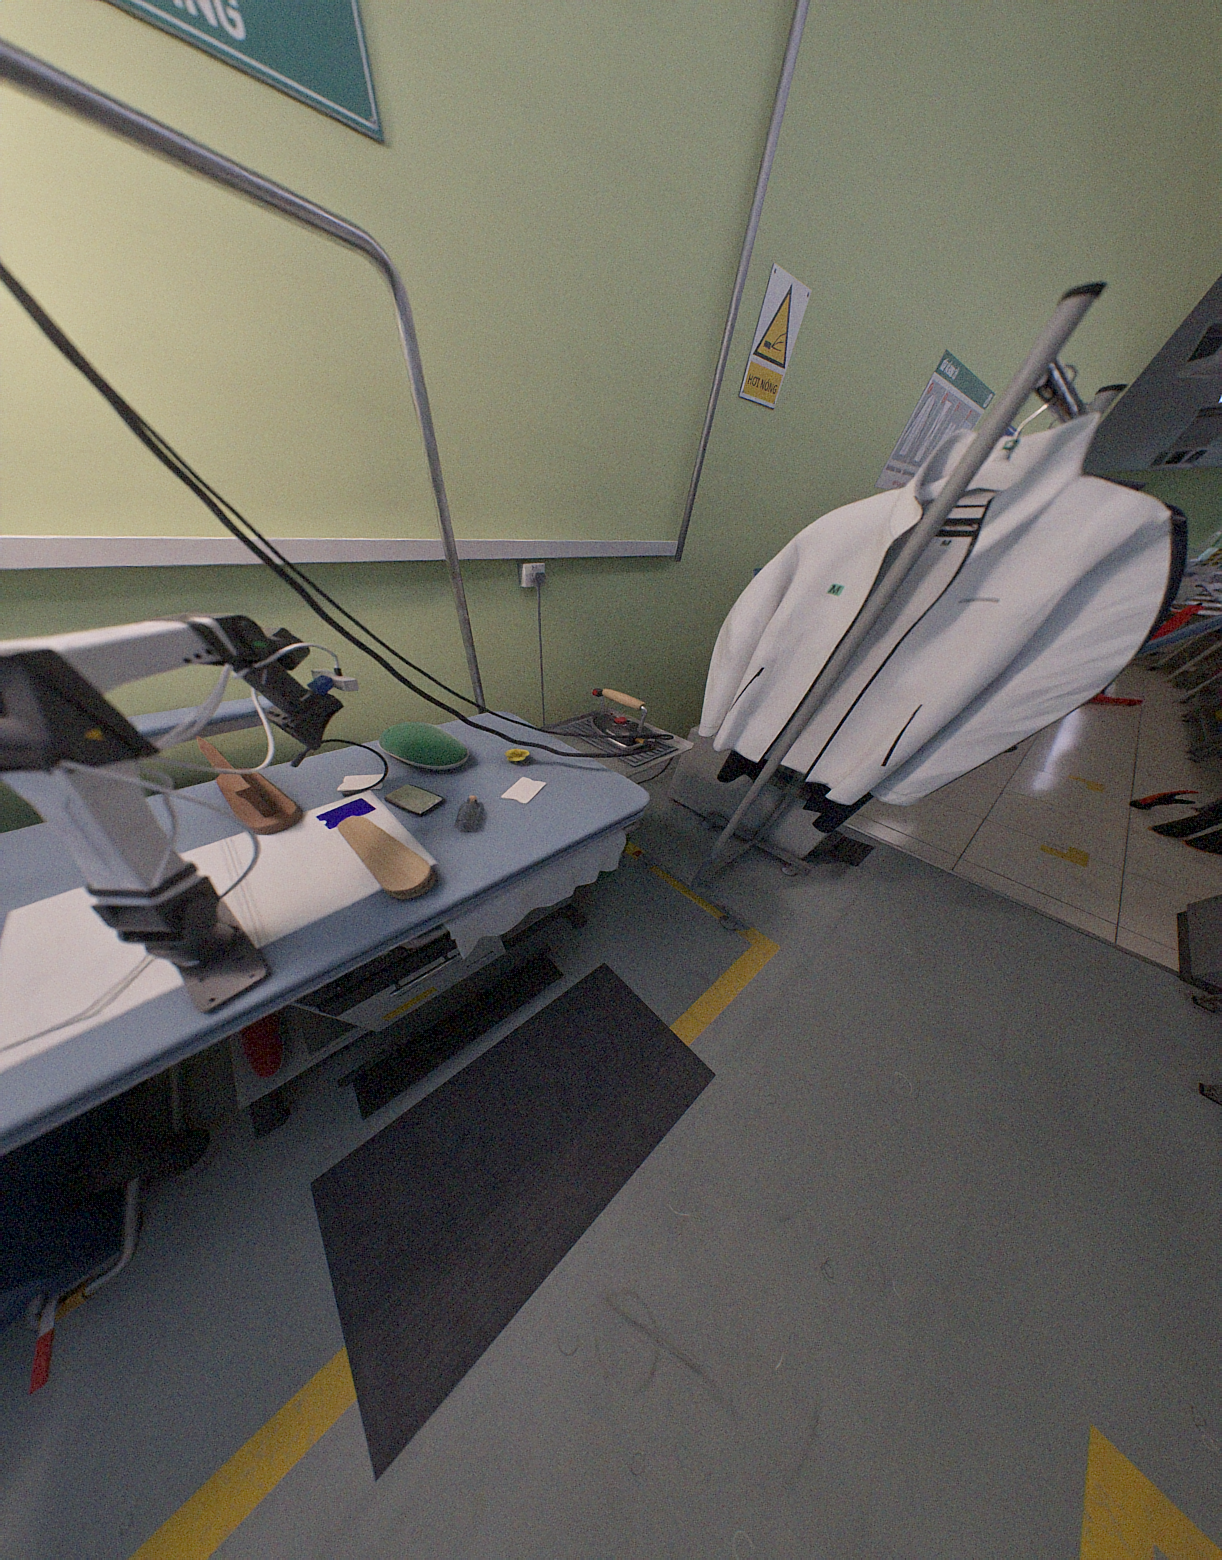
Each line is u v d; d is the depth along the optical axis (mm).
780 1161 871
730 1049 1057
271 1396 623
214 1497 558
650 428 986
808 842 1484
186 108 432
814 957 1293
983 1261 757
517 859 628
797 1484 575
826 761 872
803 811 1429
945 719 646
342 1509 553
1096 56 1046
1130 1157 890
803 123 766
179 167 384
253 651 487
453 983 1075
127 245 462
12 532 542
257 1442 591
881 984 1221
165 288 492
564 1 527
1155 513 438
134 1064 384
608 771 863
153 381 530
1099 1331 693
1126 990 1223
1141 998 1203
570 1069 1005
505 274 660
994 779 2284
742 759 1260
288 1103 937
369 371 641
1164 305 2429
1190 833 1836
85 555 573
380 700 1035
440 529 770
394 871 555
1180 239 1992
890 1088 991
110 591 630
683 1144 891
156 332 508
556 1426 608
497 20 507
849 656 656
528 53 536
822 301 1039
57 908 528
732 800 1671
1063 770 2394
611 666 1518
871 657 744
